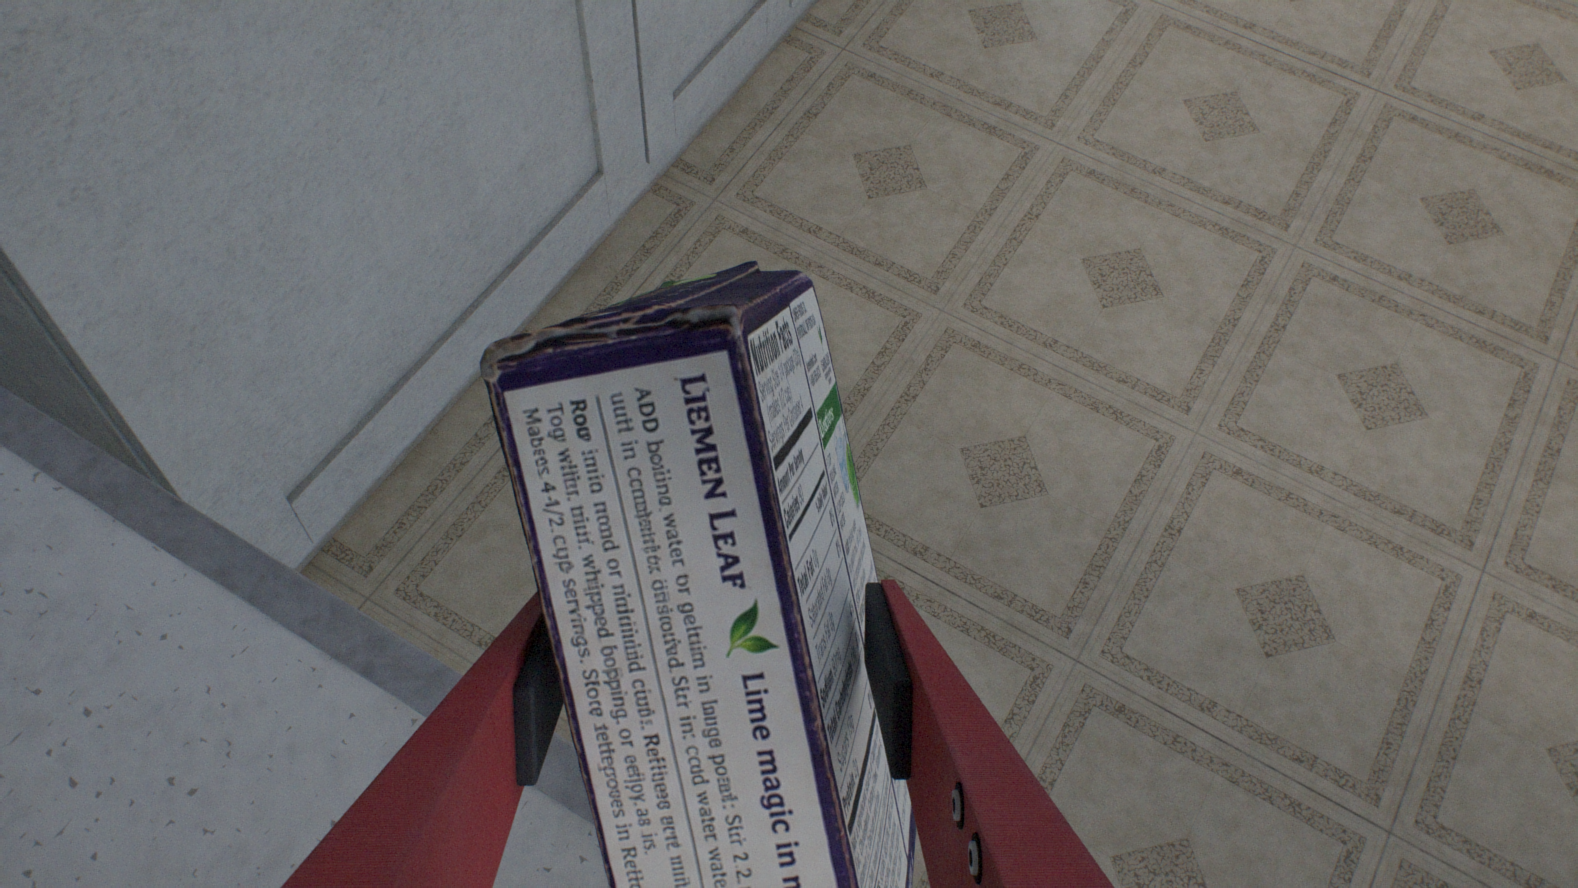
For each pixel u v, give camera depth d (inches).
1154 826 45.79
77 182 30.32
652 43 50.67
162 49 31.08
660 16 50.27
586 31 46.21
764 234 59.52
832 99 64.21
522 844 9.05
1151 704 48.15
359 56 37.12
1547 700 48.79
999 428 54.35
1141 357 56.53
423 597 49.42
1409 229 60.91
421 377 47.12
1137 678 48.67
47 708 9.45
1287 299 58.48
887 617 5.92
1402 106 65.20
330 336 41.88
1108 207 61.05
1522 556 51.97
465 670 47.94
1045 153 62.75
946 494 52.57
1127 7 68.43
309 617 9.86
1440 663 49.43
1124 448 54.03
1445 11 69.09
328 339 41.86
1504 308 58.61
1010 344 56.67
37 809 9.07
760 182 61.18
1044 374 55.88
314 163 37.52
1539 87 66.25
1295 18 68.40
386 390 46.11
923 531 51.64
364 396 45.09
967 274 58.67
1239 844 45.56
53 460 10.50
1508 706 48.61
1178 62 66.36
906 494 52.51
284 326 39.67
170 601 9.92
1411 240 60.56
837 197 60.85
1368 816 46.24
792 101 64.05
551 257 51.38
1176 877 44.89
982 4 68.21
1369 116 64.76
